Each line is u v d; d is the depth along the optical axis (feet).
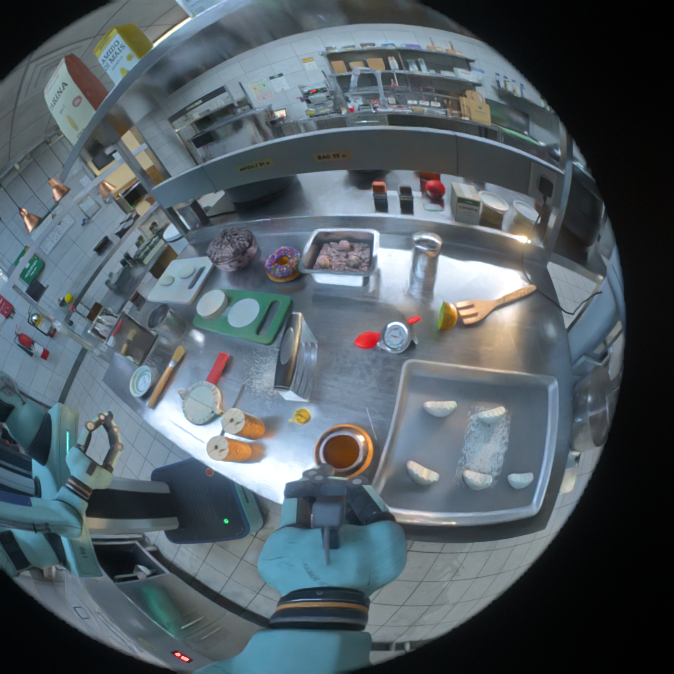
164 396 1.803
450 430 0.897
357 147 1.179
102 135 1.088
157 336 2.239
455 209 1.370
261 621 1.510
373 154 1.172
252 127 1.935
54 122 3.441
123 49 0.395
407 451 0.957
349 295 1.648
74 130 1.008
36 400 6.093
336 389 1.330
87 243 7.896
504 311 1.022
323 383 1.383
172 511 2.773
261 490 1.141
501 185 0.739
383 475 0.932
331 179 2.547
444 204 1.621
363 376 1.304
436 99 3.582
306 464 1.148
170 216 2.641
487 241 1.241
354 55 3.703
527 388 0.708
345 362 1.398
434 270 1.368
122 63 0.515
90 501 1.662
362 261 1.646
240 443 1.252
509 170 0.599
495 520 0.388
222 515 2.660
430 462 0.860
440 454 0.855
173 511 2.791
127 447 5.000
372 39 2.556
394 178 2.125
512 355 0.870
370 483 0.948
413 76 3.432
